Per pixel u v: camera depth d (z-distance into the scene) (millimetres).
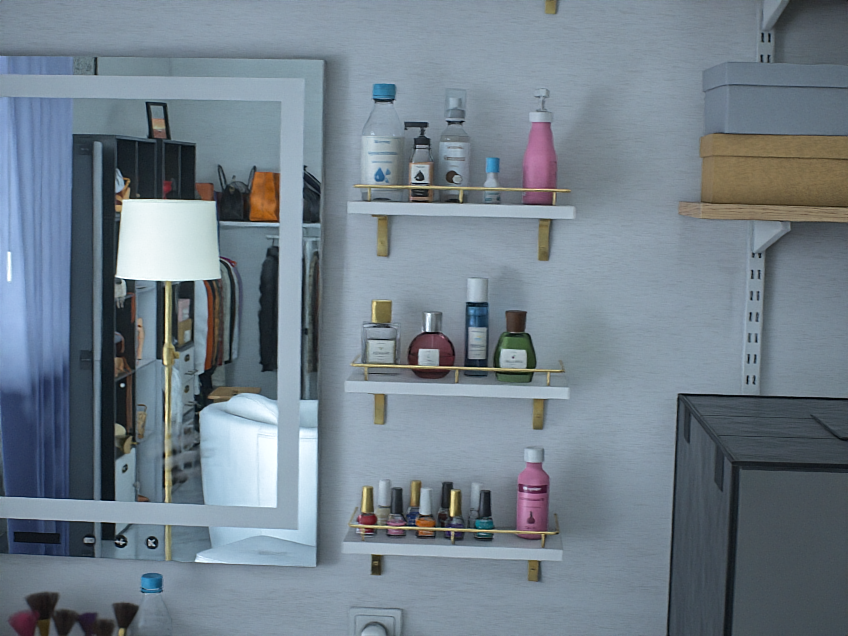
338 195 2094
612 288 2083
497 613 2144
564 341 2095
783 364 2079
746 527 2061
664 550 2119
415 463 2128
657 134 2056
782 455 1610
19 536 2146
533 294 2091
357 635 2152
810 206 1830
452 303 2100
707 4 2033
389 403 2121
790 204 1847
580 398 2103
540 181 1978
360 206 1968
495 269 2091
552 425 2110
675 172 2060
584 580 2131
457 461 2124
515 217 1958
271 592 2162
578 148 2065
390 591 2151
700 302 2077
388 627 2148
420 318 2105
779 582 2067
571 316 2091
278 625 2167
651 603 2128
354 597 2155
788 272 2065
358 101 2077
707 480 1755
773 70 1821
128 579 2174
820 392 2080
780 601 2069
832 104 1828
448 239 2090
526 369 1984
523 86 2061
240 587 2165
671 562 2080
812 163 1838
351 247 2100
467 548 2009
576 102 2058
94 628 2061
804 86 1826
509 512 2127
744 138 1840
